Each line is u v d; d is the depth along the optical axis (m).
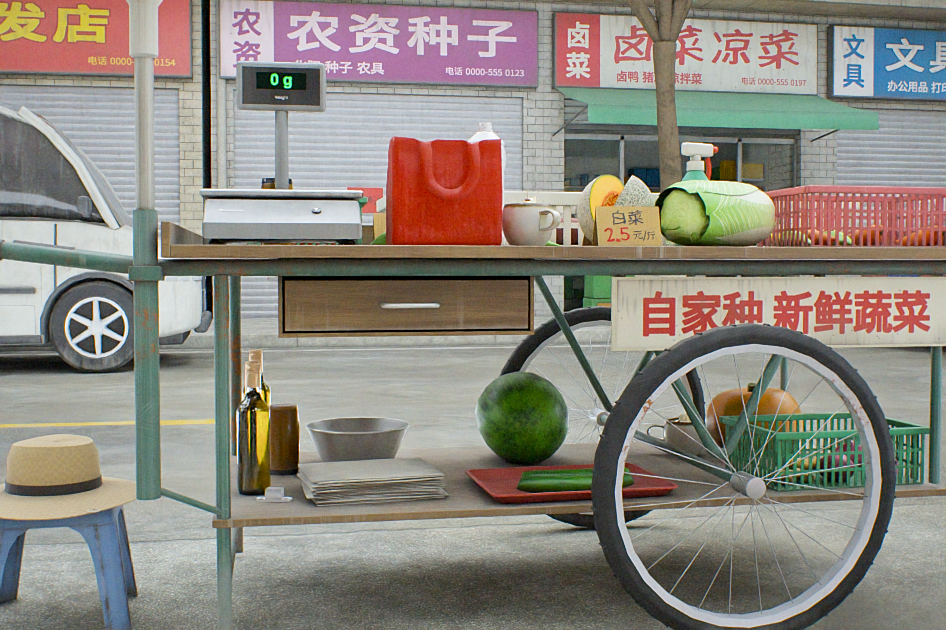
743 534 2.773
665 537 2.746
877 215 2.077
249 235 1.860
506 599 2.234
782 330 1.934
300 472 2.162
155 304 1.817
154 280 1.802
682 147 2.293
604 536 1.888
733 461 2.314
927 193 2.082
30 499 2.007
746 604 2.194
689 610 1.922
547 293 2.665
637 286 2.004
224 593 1.897
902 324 2.107
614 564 1.893
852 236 2.069
